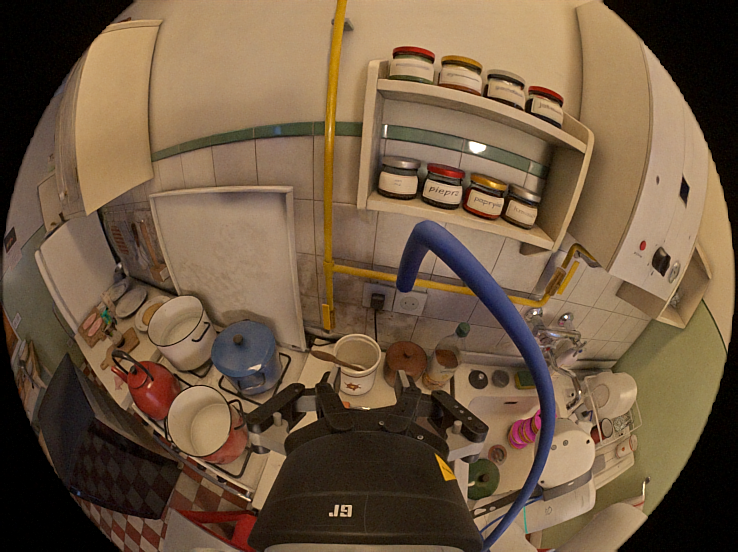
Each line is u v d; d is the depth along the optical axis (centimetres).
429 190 35.3
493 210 33.6
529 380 63.9
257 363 53.5
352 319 70.8
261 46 26.7
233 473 40.3
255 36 24.6
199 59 26.3
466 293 50.8
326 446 6.2
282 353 74.8
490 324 62.2
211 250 57.9
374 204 36.4
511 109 22.2
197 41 21.9
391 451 5.9
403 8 19.7
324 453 5.9
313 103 36.0
